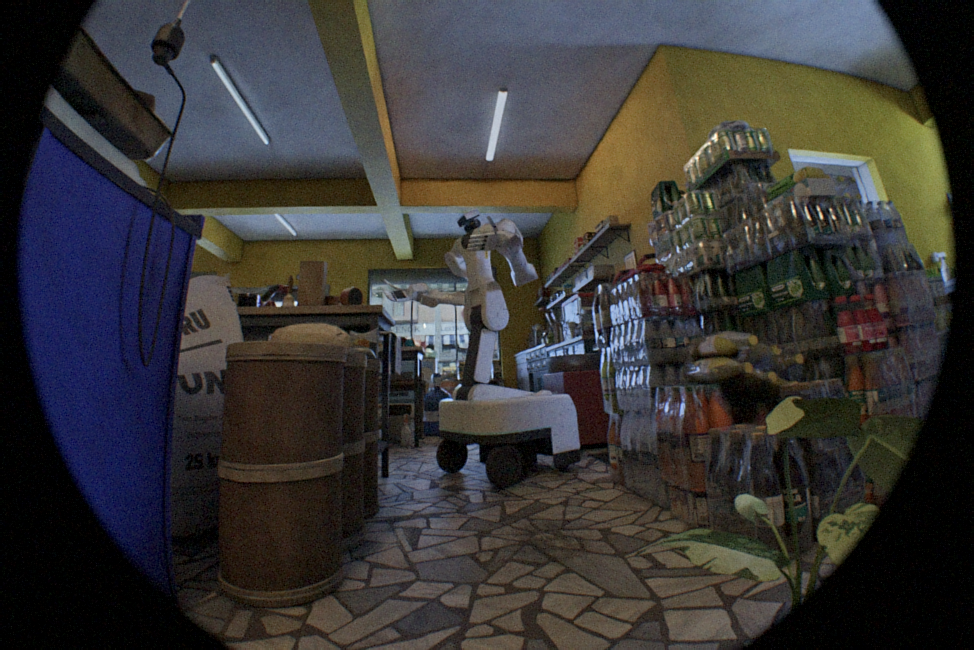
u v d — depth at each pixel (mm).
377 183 4396
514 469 1761
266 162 4569
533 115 4023
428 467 2241
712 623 589
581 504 1415
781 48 3141
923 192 3054
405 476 2025
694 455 1080
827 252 1199
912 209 2965
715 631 560
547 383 3028
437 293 2429
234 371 867
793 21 2848
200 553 946
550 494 1576
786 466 395
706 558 380
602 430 2551
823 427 372
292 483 806
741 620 573
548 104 3869
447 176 5126
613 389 1735
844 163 3178
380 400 5505
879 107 3297
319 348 922
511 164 4916
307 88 3467
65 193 509
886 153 3116
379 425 3853
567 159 4864
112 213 619
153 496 668
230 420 835
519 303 7047
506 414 1798
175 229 806
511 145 4521
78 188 537
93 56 611
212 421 1165
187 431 1095
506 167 4979
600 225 4016
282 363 867
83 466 498
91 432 535
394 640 627
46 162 462
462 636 642
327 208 4949
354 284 6863
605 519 1230
